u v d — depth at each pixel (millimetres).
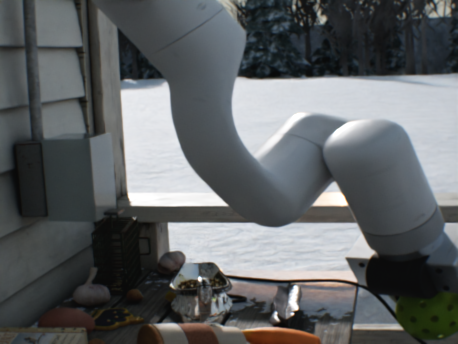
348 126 702
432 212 709
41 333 976
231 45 676
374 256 755
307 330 1123
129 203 1501
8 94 1150
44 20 1274
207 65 673
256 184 680
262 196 686
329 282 1361
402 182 675
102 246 1378
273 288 1340
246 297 1272
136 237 1420
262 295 1302
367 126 688
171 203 1486
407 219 696
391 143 660
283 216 699
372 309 1881
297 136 723
